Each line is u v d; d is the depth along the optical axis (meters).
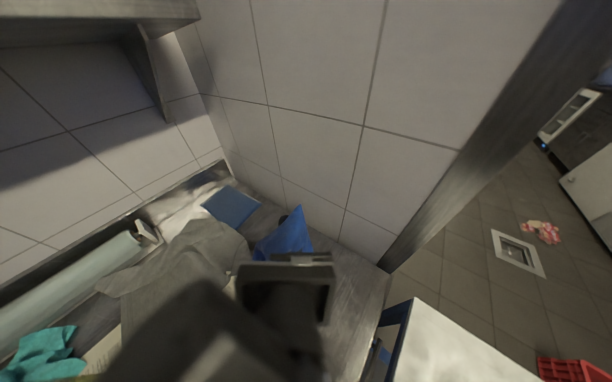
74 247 0.339
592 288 0.902
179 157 0.494
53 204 0.308
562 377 0.604
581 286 0.917
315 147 0.300
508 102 0.121
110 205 0.390
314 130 0.278
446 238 1.252
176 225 0.478
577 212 1.337
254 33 0.236
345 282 0.345
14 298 0.284
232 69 0.315
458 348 0.235
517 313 0.853
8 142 0.241
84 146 0.318
